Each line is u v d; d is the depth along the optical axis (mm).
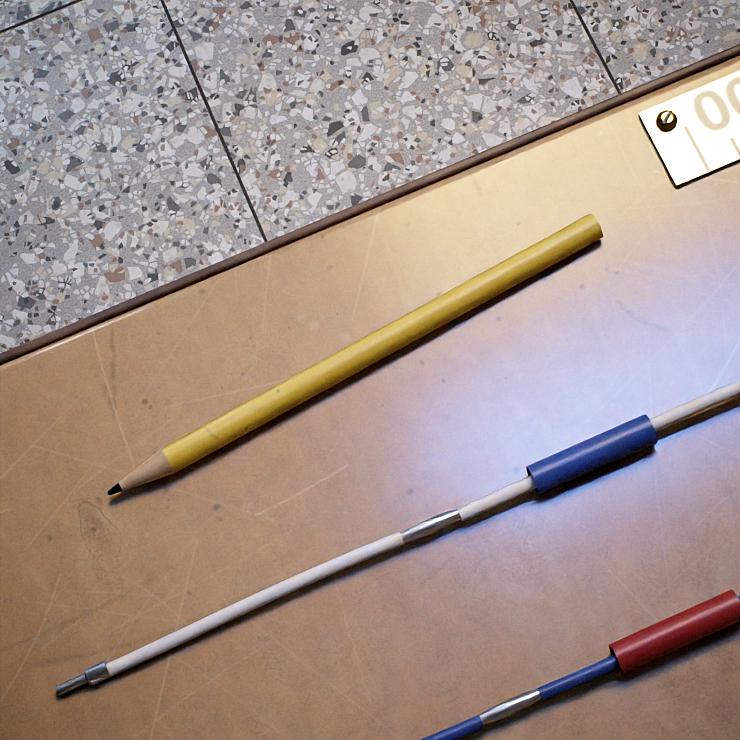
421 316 515
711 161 532
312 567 500
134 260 1480
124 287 1473
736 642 487
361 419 513
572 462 497
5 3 1566
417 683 488
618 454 499
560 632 490
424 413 513
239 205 1492
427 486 506
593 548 497
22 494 511
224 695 489
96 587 501
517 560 497
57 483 512
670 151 534
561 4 1537
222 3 1555
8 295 1476
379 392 515
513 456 507
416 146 1501
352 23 1542
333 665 490
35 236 1492
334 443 511
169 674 492
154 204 1496
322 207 1487
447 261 527
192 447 506
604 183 533
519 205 532
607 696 484
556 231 529
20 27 1558
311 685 489
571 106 1505
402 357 518
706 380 511
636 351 515
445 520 497
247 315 525
